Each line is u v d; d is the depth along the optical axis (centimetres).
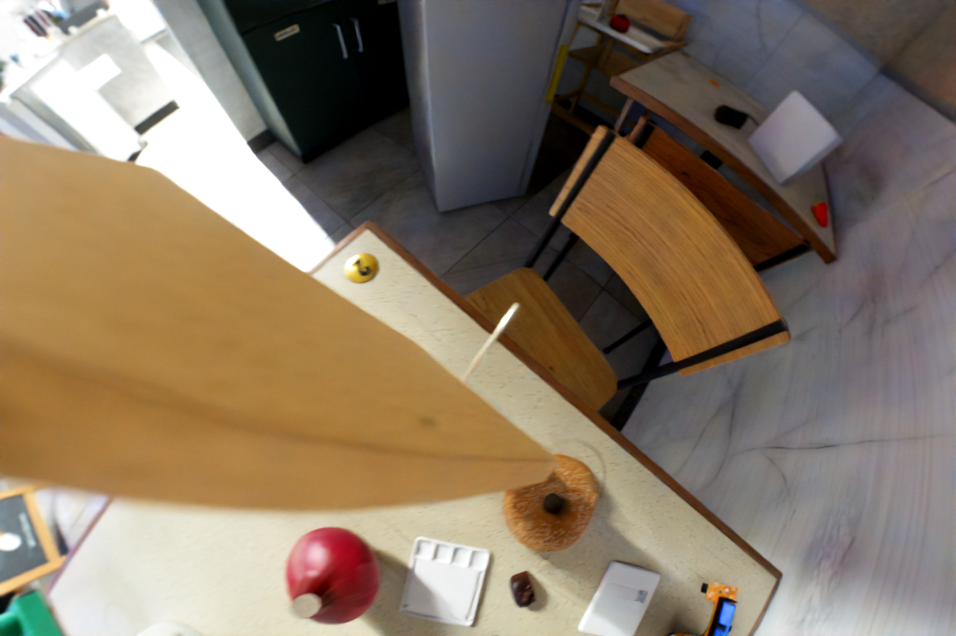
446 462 5.2
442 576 18.4
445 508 20.9
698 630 17.0
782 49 59.8
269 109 97.1
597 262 119.7
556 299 61.4
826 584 14.4
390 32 99.0
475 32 52.8
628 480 22.6
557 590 18.8
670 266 36.6
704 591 17.7
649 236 37.3
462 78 64.6
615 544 20.5
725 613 15.5
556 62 65.7
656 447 64.1
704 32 76.0
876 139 36.7
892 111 32.1
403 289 27.1
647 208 35.1
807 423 30.2
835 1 35.3
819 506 21.1
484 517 20.8
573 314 110.1
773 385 41.9
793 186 45.3
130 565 14.0
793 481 26.8
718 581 19.0
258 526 18.3
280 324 5.2
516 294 60.9
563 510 20.4
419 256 113.1
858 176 40.6
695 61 66.9
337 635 15.8
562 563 19.7
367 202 120.8
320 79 94.5
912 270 21.8
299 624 15.6
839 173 48.6
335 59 92.1
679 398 70.1
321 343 6.1
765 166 45.6
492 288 60.9
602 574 19.4
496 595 18.5
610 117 142.4
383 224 117.2
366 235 28.8
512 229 121.4
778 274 59.0
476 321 26.7
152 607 13.0
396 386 7.3
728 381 55.7
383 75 116.3
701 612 17.8
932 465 11.2
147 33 225.3
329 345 6.4
